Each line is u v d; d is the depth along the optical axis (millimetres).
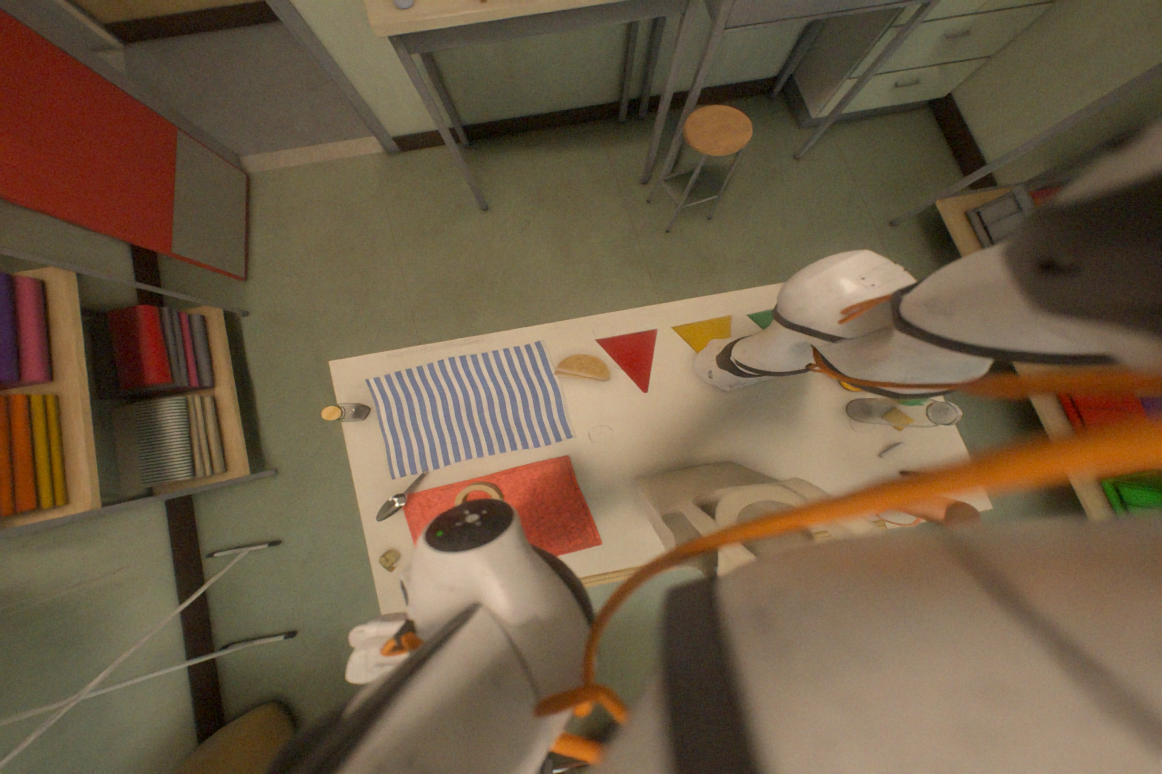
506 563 174
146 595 1125
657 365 635
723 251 1461
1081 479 1140
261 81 1573
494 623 151
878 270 253
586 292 1436
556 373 603
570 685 140
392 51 1124
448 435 616
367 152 1524
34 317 875
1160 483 1051
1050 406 1173
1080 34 1117
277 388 1379
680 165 1517
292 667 1240
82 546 1025
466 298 1432
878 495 58
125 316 1114
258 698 1226
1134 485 1066
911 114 1553
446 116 1396
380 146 1528
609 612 139
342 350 1401
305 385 1381
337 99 1560
